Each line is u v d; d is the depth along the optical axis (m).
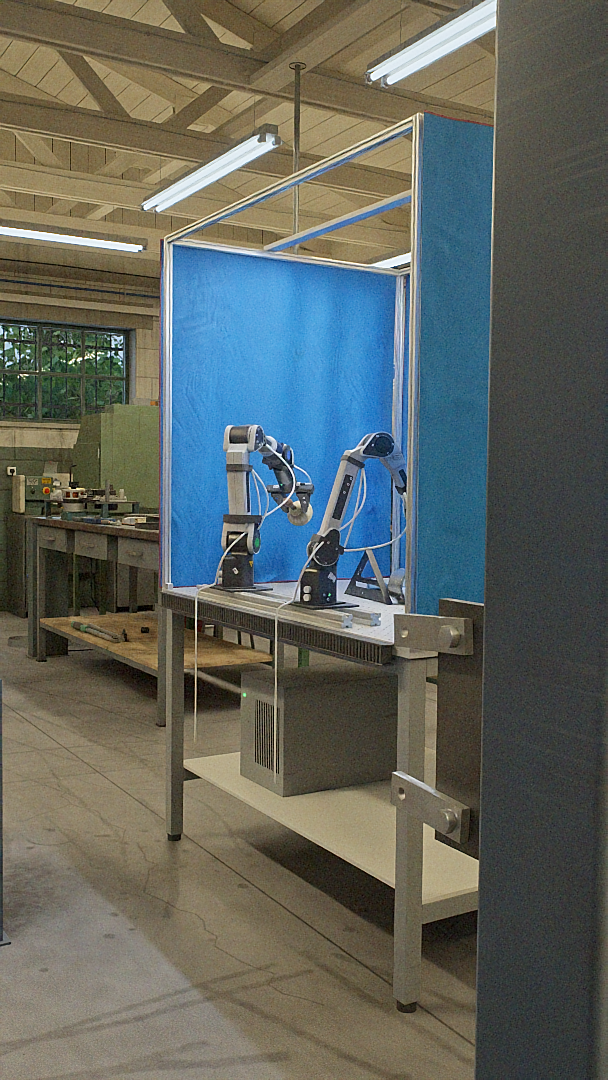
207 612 2.768
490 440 0.180
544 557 0.169
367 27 4.346
